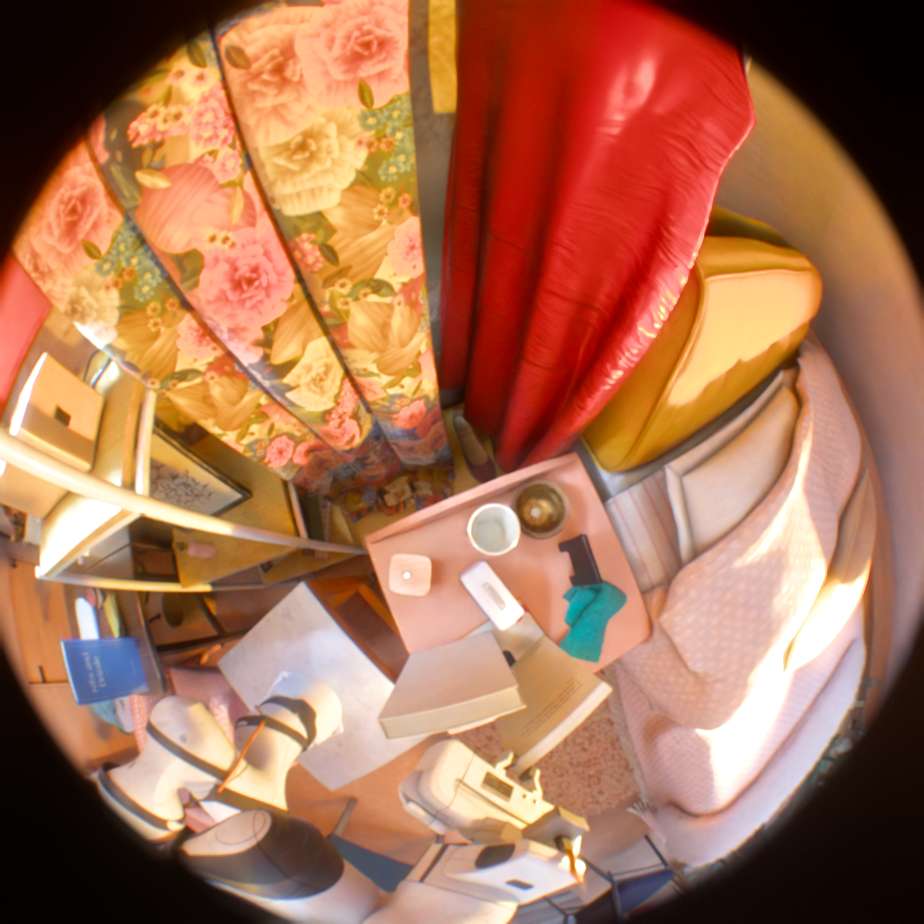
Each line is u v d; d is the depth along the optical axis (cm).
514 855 6.1
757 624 28.2
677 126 7.0
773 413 38.7
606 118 9.7
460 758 17.6
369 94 9.5
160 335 18.5
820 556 26.7
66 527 13.5
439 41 12.2
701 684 34.6
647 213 14.8
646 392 38.3
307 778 70.9
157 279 14.4
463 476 96.0
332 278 22.6
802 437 30.4
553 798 68.2
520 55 8.7
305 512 88.5
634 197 14.4
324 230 18.0
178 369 22.8
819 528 28.8
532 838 8.0
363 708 45.4
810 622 29.4
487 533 53.3
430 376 46.5
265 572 81.7
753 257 21.6
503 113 16.0
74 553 13.7
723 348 26.9
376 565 52.0
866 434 42.0
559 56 7.1
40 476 5.9
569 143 13.8
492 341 49.3
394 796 71.0
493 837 10.4
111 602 31.0
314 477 64.0
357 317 28.0
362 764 39.7
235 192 11.7
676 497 39.3
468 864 6.2
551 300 28.7
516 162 20.4
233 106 5.8
